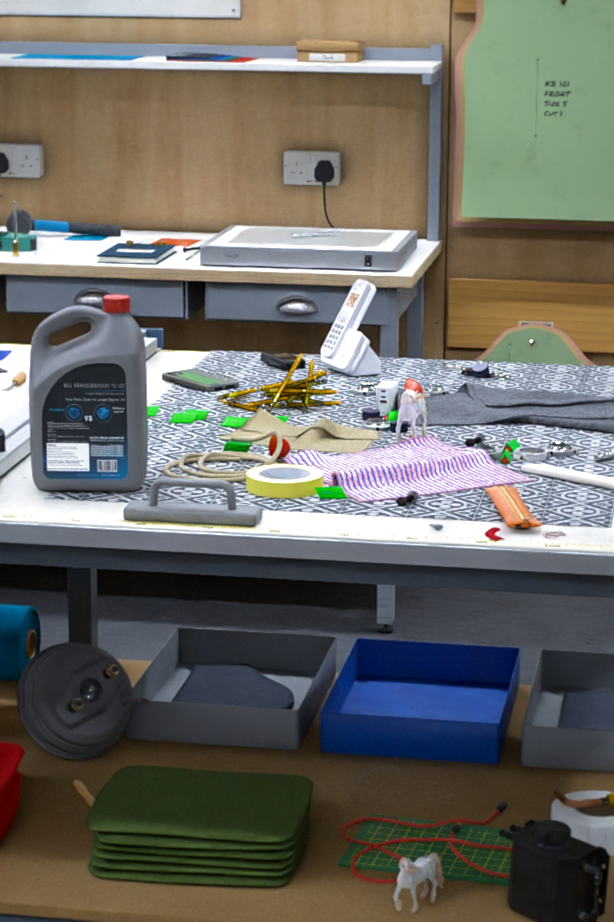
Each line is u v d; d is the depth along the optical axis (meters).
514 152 5.821
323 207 6.057
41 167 6.141
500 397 4.200
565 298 5.981
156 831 3.687
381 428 3.966
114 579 6.155
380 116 5.975
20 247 5.780
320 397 4.232
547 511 3.464
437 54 5.869
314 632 5.724
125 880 3.712
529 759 4.195
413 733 4.222
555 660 4.601
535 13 5.731
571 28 5.724
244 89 6.021
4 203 6.209
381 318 5.516
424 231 6.025
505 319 6.022
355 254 5.501
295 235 5.670
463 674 4.642
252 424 3.980
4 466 3.648
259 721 4.270
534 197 5.838
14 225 5.683
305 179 6.004
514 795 4.068
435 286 6.054
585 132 5.778
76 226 6.020
